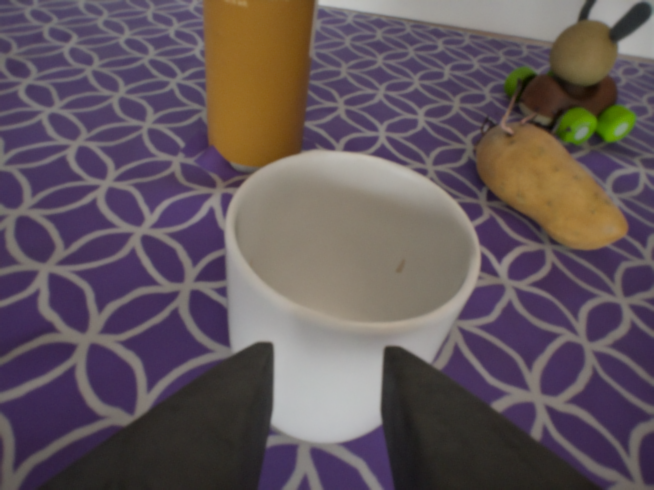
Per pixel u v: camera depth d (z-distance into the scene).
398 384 0.093
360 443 0.197
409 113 0.411
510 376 0.231
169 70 0.412
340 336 0.125
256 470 0.086
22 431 0.184
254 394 0.087
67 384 0.200
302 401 0.153
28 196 0.278
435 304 0.177
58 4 0.485
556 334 0.250
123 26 0.466
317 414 0.157
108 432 0.188
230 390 0.087
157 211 0.280
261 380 0.094
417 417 0.079
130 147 0.325
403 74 0.468
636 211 0.347
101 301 0.232
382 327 0.124
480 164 0.328
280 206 0.184
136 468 0.063
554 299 0.269
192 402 0.082
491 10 0.576
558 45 0.387
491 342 0.244
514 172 0.299
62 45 0.420
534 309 0.263
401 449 0.084
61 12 0.472
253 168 0.316
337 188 0.189
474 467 0.065
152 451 0.067
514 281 0.278
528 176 0.293
